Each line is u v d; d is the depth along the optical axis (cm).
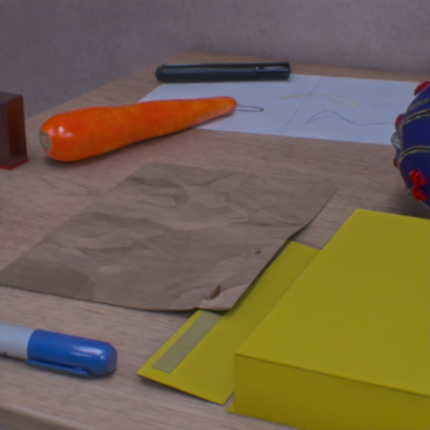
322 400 43.6
